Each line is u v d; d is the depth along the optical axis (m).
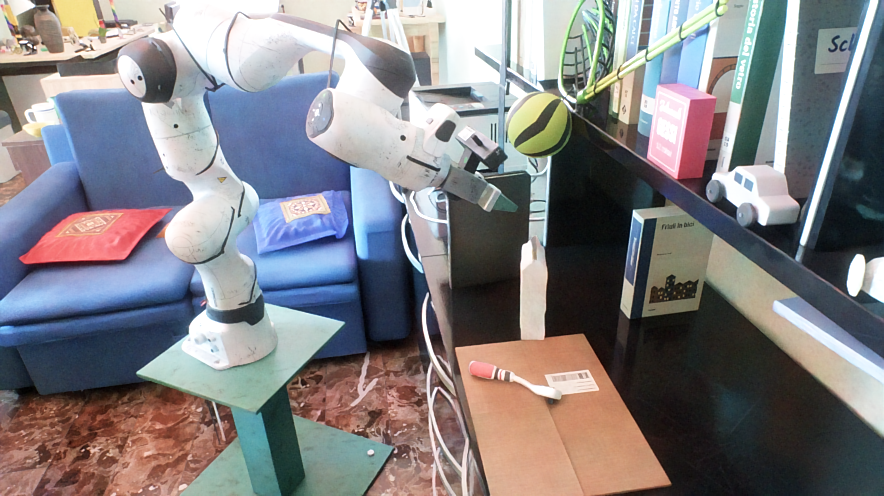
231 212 1.171
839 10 0.599
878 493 0.733
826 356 0.916
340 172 2.429
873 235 0.546
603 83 0.944
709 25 0.708
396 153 0.772
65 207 2.162
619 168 1.289
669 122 0.719
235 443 1.716
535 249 1.057
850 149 0.496
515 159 1.792
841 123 0.493
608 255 1.311
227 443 1.733
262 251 1.864
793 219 0.569
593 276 1.229
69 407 1.892
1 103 4.308
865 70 0.467
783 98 0.624
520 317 1.062
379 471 1.616
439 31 4.364
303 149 2.358
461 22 3.503
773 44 0.637
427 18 3.946
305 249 1.934
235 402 1.188
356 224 1.861
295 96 2.269
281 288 1.826
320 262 1.853
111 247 1.855
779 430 0.830
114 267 1.839
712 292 1.161
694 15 0.725
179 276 1.796
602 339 1.032
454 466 1.115
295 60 0.914
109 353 1.839
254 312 1.275
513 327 1.072
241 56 0.871
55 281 1.794
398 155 0.773
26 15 4.776
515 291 1.184
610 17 1.091
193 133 1.081
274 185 2.400
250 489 1.567
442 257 1.323
